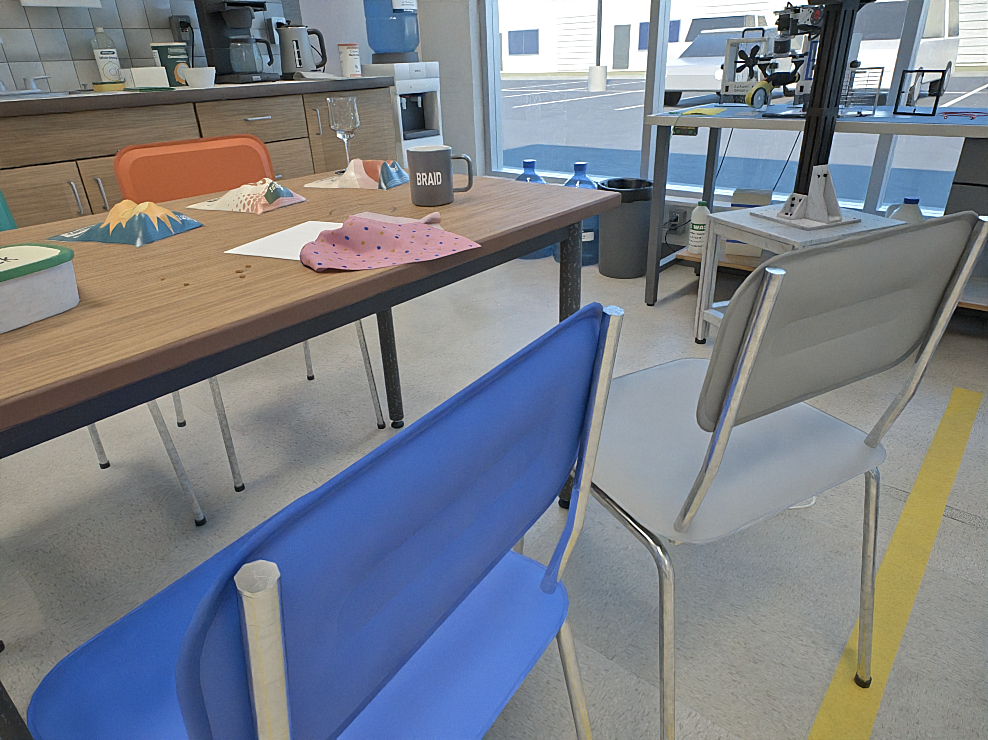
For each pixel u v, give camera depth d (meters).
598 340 0.520
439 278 0.989
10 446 0.603
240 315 0.696
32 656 1.200
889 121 1.921
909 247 0.687
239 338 0.687
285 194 1.211
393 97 3.214
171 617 0.680
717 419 0.677
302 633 0.320
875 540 0.988
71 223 1.143
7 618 1.286
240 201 1.182
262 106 2.509
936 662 1.121
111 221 1.010
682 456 0.922
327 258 0.833
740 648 1.161
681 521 0.768
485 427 0.402
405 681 0.603
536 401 0.463
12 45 2.351
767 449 0.927
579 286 1.287
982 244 0.729
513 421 0.442
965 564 1.327
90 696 0.597
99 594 1.336
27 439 0.612
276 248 0.937
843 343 0.741
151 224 1.001
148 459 1.789
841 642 1.165
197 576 0.732
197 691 0.276
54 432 0.629
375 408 1.867
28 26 2.372
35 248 0.740
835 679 1.098
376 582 0.376
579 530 0.635
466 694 0.583
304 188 1.377
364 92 2.848
